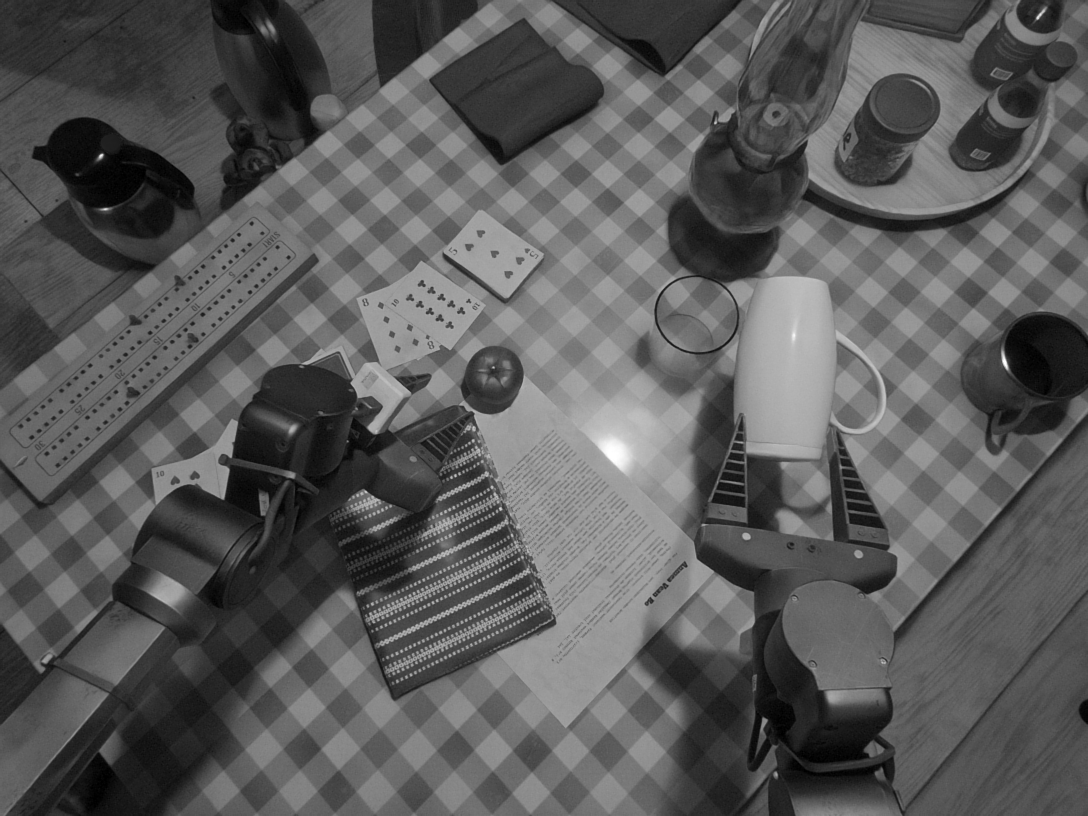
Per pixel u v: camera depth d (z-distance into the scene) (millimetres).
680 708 721
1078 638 1024
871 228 848
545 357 810
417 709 721
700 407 796
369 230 849
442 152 874
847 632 412
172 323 800
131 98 1763
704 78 898
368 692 725
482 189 862
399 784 705
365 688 726
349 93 1245
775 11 876
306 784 705
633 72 900
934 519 766
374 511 756
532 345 814
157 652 397
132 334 797
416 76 900
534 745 713
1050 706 1003
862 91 861
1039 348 787
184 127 1227
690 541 761
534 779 706
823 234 846
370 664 732
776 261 838
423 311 822
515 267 823
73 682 376
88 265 1166
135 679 387
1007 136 771
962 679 1011
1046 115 839
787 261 838
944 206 811
